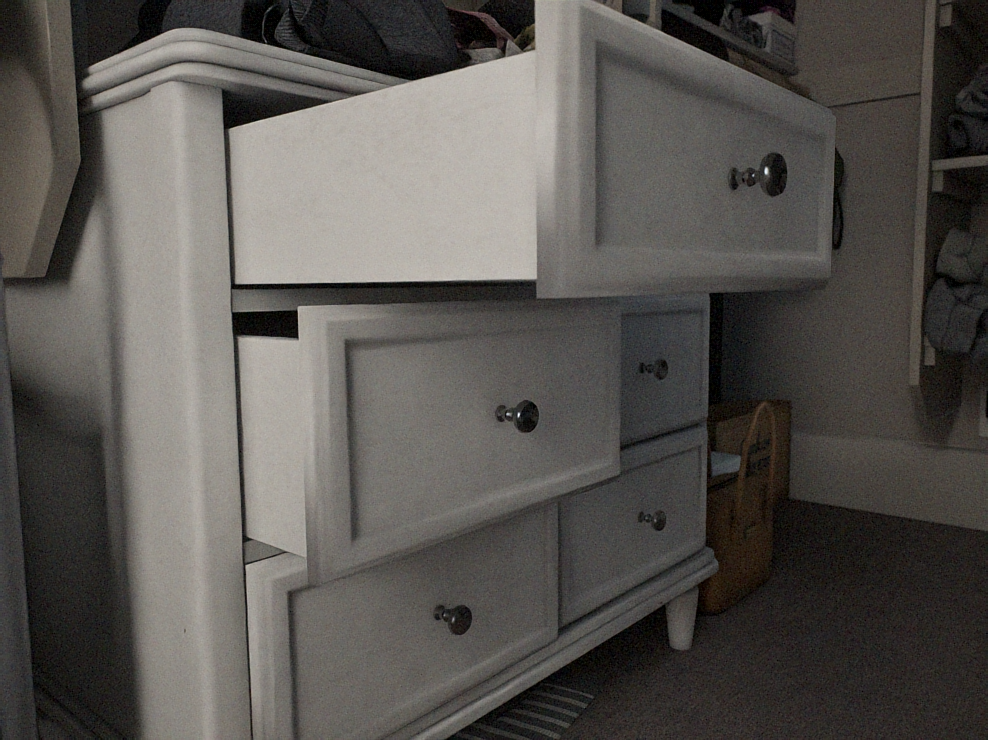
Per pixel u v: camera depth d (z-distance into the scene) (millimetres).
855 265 1959
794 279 612
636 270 437
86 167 680
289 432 580
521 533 845
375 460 580
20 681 575
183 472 603
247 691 636
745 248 551
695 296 1137
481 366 661
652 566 1082
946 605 1398
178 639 637
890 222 1899
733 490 1419
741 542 1406
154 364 629
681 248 482
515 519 835
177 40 549
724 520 1351
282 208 562
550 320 720
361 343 562
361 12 654
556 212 393
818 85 1961
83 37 836
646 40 430
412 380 603
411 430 605
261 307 629
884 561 1621
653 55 436
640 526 1061
